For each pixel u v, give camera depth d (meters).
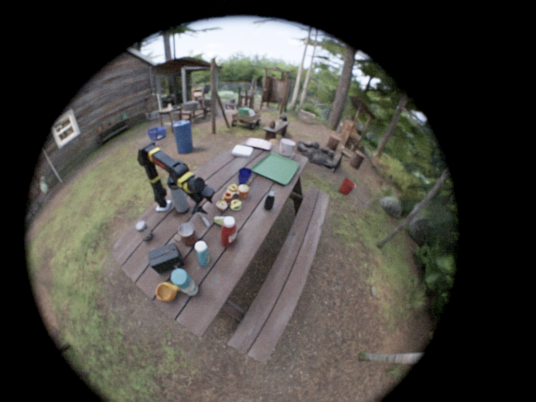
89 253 1.396
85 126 2.458
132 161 2.604
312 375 0.926
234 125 3.706
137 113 4.204
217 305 0.643
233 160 1.277
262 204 0.995
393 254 1.743
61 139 4.049
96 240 1.518
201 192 0.648
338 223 1.972
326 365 0.973
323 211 1.467
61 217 1.655
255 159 1.314
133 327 1.062
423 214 1.656
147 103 3.989
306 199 1.539
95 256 1.393
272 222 0.920
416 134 3.107
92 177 2.348
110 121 3.173
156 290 0.585
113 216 1.762
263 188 1.086
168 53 3.996
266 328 0.862
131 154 2.810
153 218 0.877
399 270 1.576
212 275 0.720
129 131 4.031
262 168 1.232
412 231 1.953
